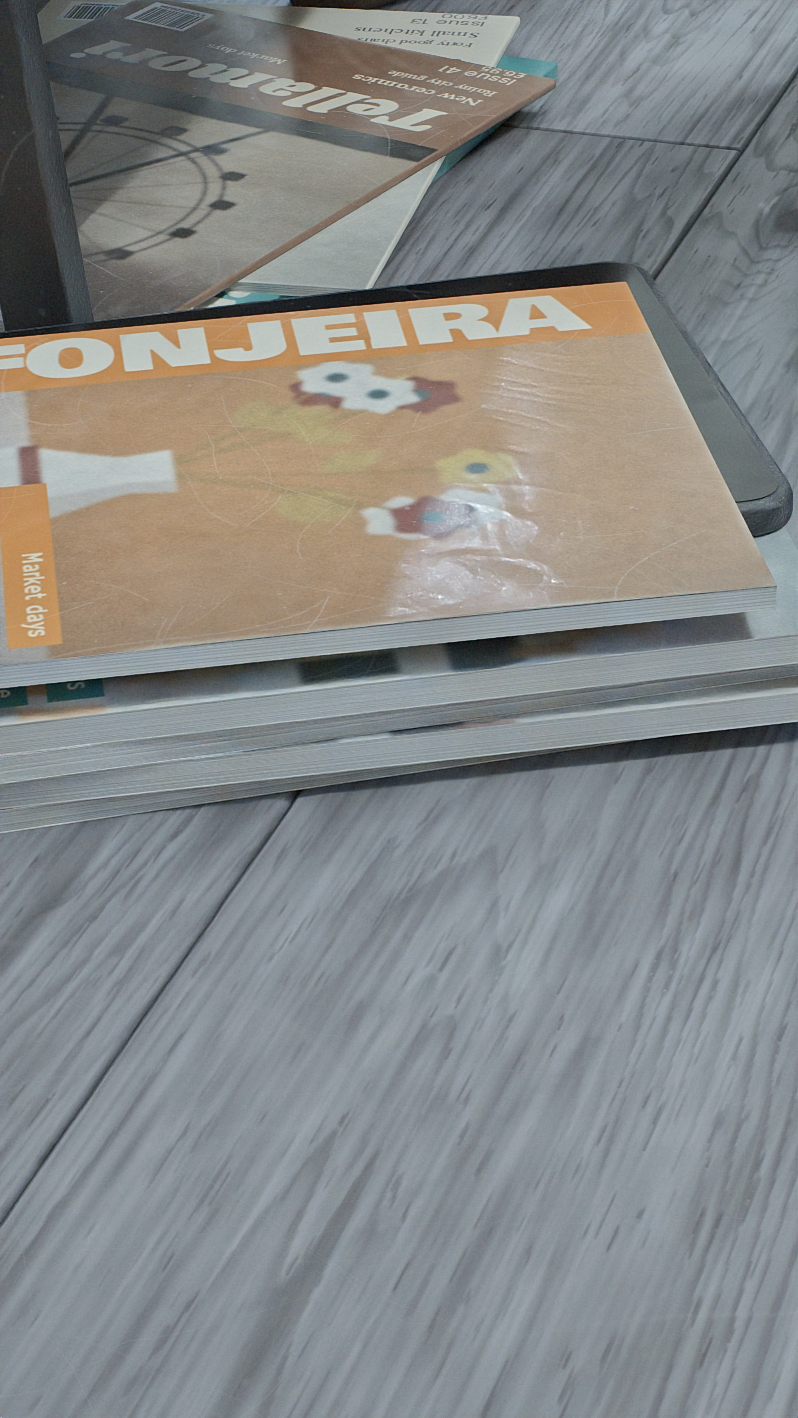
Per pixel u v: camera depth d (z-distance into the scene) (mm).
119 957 772
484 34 1278
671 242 1123
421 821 817
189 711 809
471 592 817
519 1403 638
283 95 1217
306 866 802
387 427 900
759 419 1004
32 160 968
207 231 1108
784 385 1023
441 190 1170
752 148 1194
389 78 1228
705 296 1083
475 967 763
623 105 1236
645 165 1184
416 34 1280
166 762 817
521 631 811
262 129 1188
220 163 1161
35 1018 752
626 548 834
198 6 1305
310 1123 715
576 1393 640
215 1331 659
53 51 1264
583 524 847
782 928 772
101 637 805
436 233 1137
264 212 1121
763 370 1033
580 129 1217
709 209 1147
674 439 888
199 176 1151
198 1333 659
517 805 822
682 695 835
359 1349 653
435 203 1160
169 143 1179
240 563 835
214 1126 716
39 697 813
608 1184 694
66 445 898
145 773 817
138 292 1066
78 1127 717
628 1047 735
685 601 814
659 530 842
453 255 1120
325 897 790
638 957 764
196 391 925
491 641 829
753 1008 746
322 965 766
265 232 1106
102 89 1228
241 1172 702
